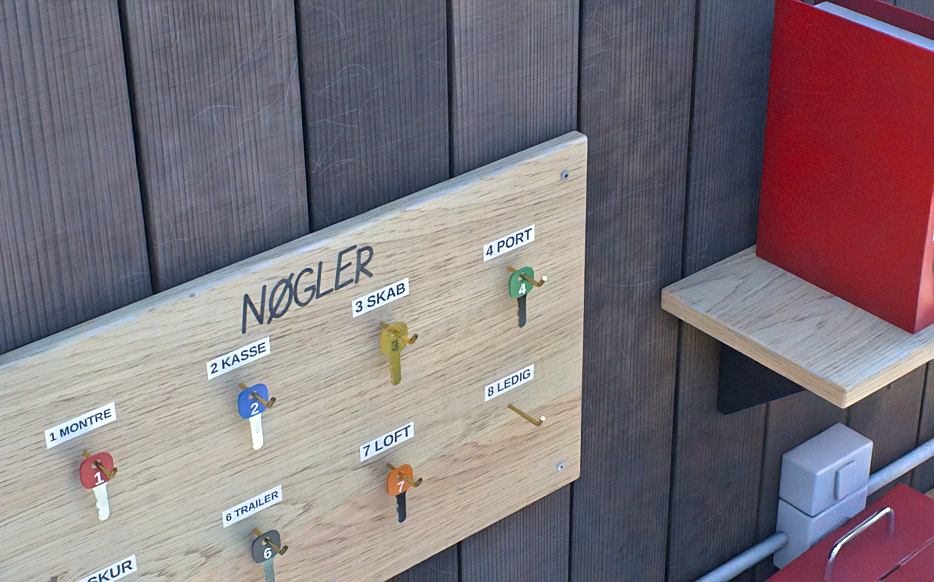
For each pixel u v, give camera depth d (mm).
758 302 1506
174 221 1170
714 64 1458
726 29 1451
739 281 1535
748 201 1561
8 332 1122
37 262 1115
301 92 1203
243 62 1155
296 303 1243
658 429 1609
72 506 1186
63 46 1067
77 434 1165
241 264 1210
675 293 1520
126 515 1220
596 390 1529
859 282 1486
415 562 1436
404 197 1289
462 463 1425
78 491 1184
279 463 1294
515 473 1474
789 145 1494
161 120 1132
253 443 1250
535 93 1339
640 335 1538
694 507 1694
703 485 1690
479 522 1469
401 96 1255
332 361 1288
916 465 1902
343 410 1315
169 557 1261
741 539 1771
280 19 1161
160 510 1238
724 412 1645
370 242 1266
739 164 1532
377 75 1233
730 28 1454
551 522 1560
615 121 1410
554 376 1457
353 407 1321
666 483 1651
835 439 1774
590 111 1386
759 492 1765
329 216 1255
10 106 1060
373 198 1275
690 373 1605
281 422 1279
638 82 1409
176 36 1115
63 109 1084
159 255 1173
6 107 1059
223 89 1153
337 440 1323
